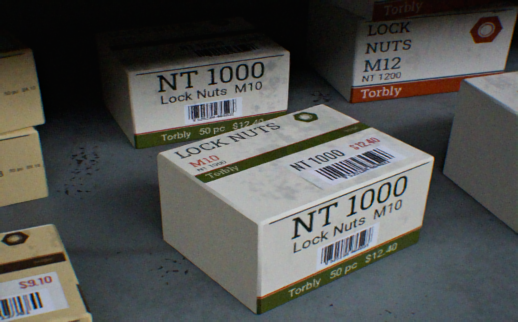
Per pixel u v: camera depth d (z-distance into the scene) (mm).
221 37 450
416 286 326
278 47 436
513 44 588
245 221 286
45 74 525
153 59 418
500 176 363
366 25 456
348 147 330
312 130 345
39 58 550
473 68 499
